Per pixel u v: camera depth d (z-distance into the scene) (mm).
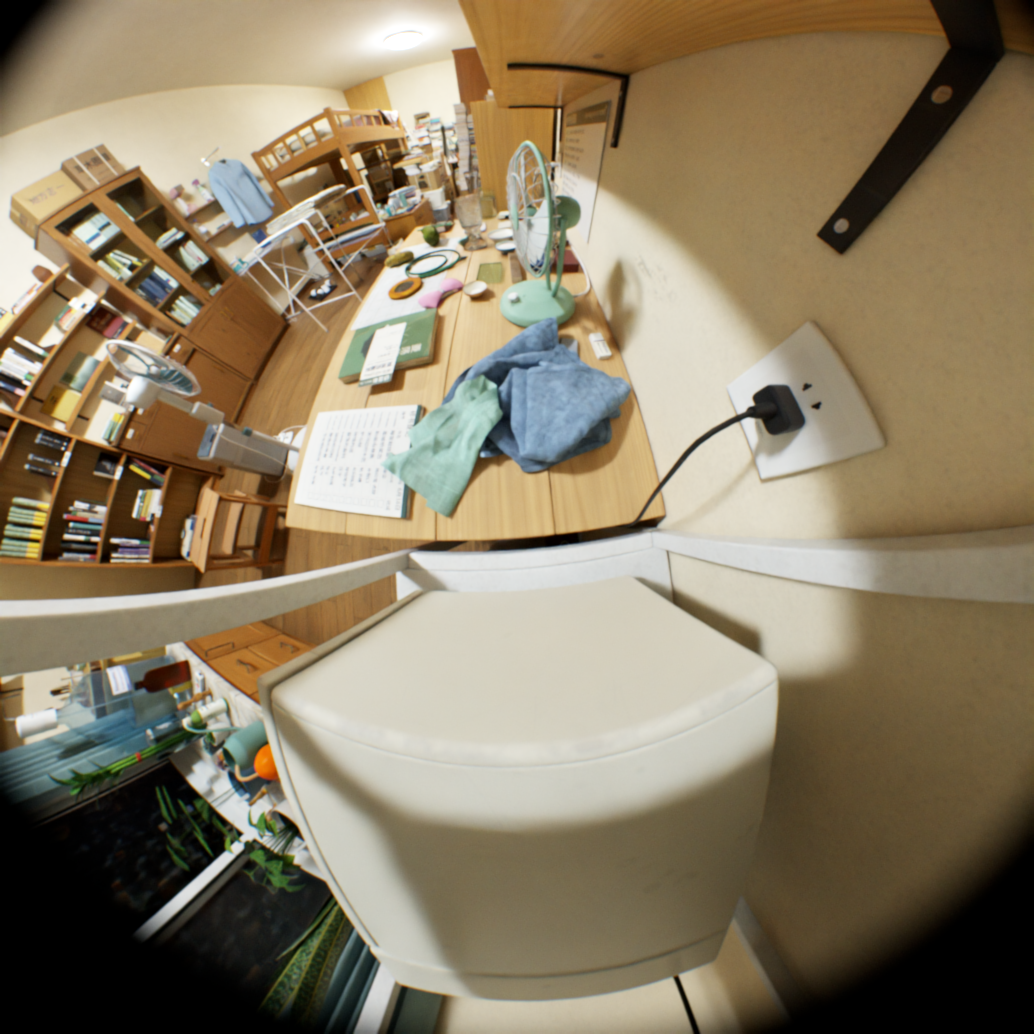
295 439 1025
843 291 51
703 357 179
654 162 153
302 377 1274
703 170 105
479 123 386
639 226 228
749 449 136
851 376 56
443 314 406
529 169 560
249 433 636
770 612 94
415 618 133
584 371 297
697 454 201
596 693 60
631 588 172
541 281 411
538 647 102
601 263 383
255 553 724
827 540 64
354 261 2096
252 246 1021
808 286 70
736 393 139
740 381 133
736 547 121
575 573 236
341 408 315
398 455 260
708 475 185
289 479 945
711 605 158
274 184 832
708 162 96
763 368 111
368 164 1882
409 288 441
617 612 133
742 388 132
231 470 924
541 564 241
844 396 60
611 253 331
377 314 418
